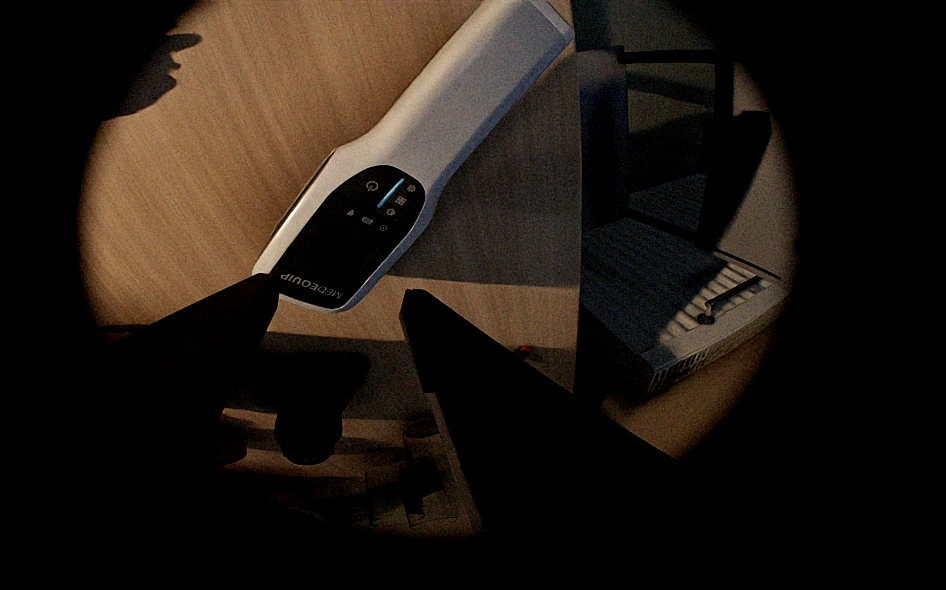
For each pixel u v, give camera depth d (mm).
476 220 243
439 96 135
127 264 190
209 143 170
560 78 202
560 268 294
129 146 157
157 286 204
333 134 186
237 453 281
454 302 282
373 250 171
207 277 211
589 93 506
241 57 152
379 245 168
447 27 170
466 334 61
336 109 179
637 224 864
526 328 328
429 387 56
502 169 226
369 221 160
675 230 549
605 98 517
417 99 136
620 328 571
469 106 141
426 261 251
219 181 182
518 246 267
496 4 125
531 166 231
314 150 188
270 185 191
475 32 128
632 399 544
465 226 243
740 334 513
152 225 183
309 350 269
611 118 540
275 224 205
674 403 512
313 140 185
